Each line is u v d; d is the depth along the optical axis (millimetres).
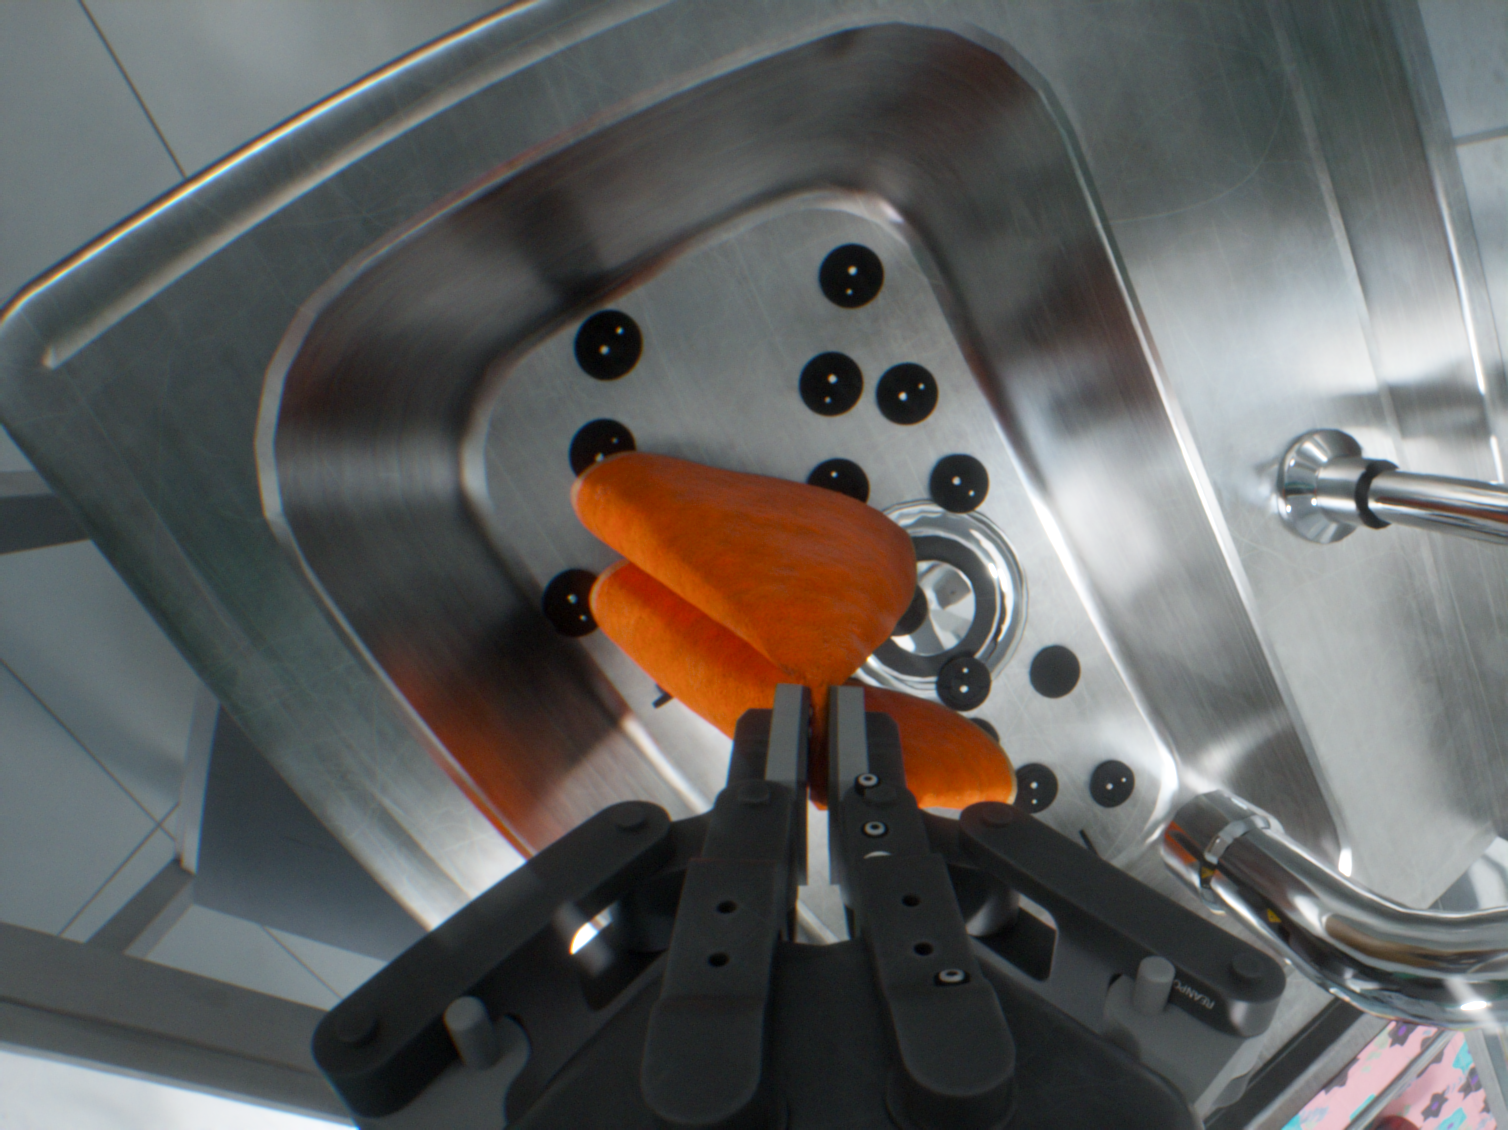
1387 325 266
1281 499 271
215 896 295
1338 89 208
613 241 160
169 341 52
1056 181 195
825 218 228
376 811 113
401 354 114
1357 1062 429
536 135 95
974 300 264
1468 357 251
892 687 313
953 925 94
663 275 197
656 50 104
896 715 219
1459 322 243
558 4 83
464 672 146
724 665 154
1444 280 236
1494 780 409
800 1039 77
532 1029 69
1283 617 293
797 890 114
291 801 344
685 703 165
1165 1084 94
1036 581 344
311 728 98
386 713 112
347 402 100
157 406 54
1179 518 274
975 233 235
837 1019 82
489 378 166
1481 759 405
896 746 138
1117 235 201
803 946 89
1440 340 254
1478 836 428
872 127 190
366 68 284
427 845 125
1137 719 405
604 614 173
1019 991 97
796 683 136
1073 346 245
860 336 255
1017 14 155
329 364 88
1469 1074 527
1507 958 110
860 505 255
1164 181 203
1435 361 262
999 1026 81
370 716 109
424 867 125
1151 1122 88
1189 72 192
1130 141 191
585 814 183
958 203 227
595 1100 59
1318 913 124
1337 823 355
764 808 104
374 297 90
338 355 89
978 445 304
